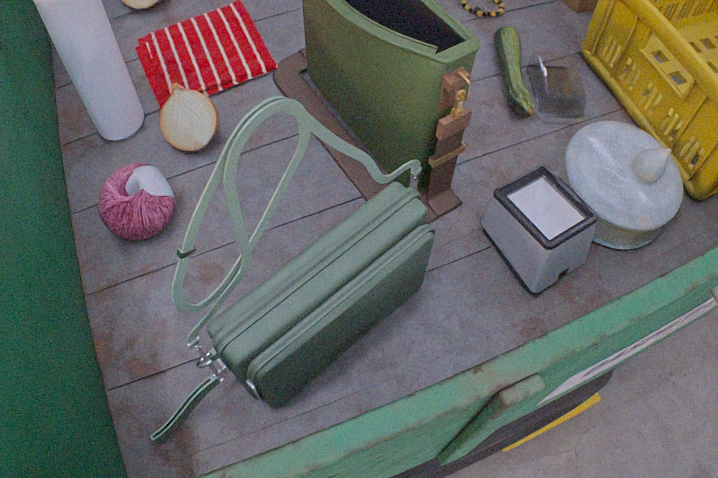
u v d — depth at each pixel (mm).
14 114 570
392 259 528
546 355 343
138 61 831
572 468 1082
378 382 607
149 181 653
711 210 715
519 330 632
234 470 310
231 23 858
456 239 689
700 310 536
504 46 802
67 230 660
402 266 541
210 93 790
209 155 742
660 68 691
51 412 423
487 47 847
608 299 650
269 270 668
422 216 546
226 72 807
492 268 672
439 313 645
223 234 686
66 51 604
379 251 528
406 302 651
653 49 846
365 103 651
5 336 388
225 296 453
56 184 671
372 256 525
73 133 762
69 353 521
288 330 501
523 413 563
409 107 589
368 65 590
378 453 355
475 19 878
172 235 689
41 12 556
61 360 492
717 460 1074
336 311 509
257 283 660
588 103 798
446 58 527
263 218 423
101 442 514
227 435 578
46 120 705
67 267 612
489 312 646
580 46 853
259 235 435
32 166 590
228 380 606
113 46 644
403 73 562
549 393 500
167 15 882
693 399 1142
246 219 696
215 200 712
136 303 646
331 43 634
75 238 685
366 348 625
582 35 870
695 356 1190
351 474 401
